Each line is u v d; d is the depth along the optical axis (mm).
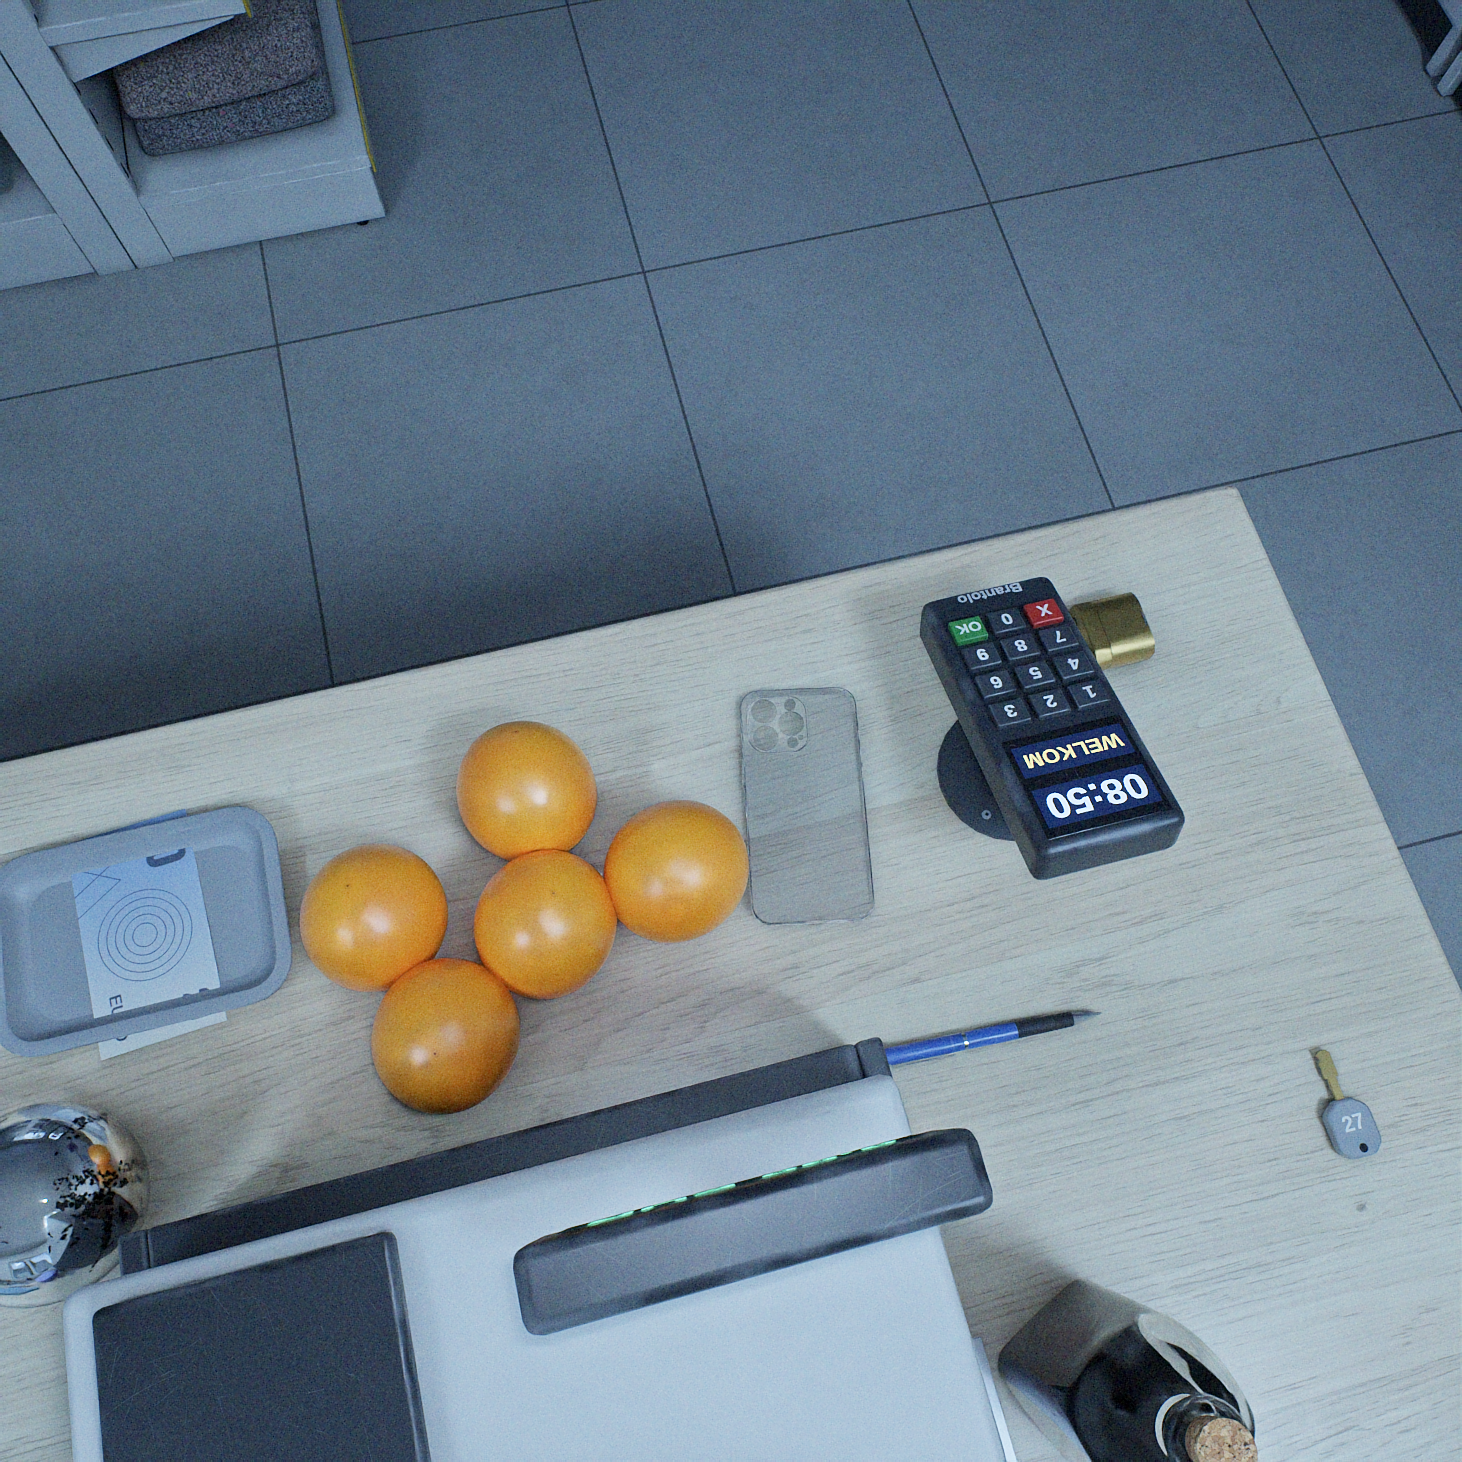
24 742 1727
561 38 2167
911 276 2009
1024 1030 704
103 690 1754
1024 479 1887
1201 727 777
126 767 759
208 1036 707
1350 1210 684
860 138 2102
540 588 1816
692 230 2034
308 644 1782
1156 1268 673
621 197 2054
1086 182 2077
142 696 1752
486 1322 492
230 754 763
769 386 1936
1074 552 816
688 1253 395
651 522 1854
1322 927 736
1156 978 725
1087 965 727
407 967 668
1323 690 787
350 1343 478
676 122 2108
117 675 1762
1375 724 1762
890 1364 489
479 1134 691
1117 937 732
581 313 1977
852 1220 399
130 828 742
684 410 1920
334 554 1830
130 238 1932
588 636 792
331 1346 478
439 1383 485
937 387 1939
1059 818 627
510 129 2099
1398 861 750
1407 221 2059
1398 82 2159
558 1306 390
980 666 686
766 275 2006
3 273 1934
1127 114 2127
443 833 748
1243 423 1925
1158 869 746
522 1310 392
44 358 1936
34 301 1971
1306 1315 666
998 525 1860
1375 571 1843
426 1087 631
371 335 1958
